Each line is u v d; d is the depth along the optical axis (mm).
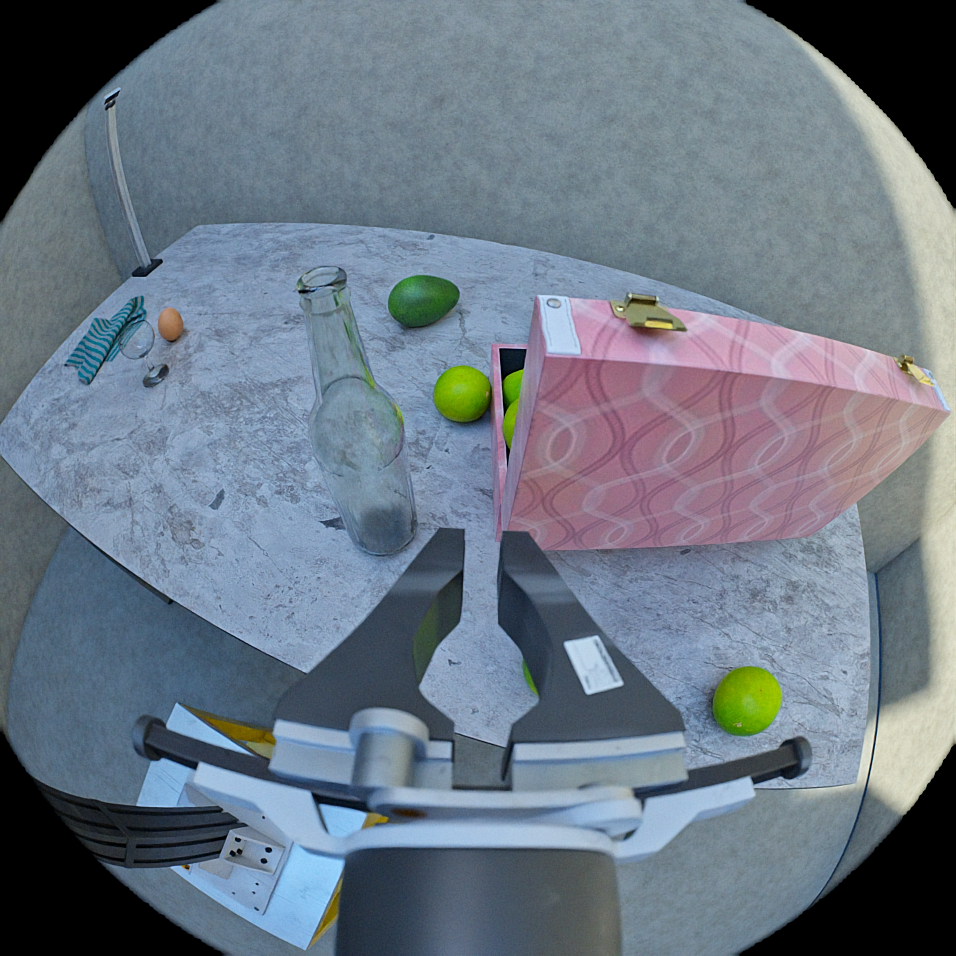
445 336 586
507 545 147
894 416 189
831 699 318
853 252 559
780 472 245
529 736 88
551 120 601
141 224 970
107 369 555
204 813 419
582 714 93
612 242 762
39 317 870
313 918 384
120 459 453
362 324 600
